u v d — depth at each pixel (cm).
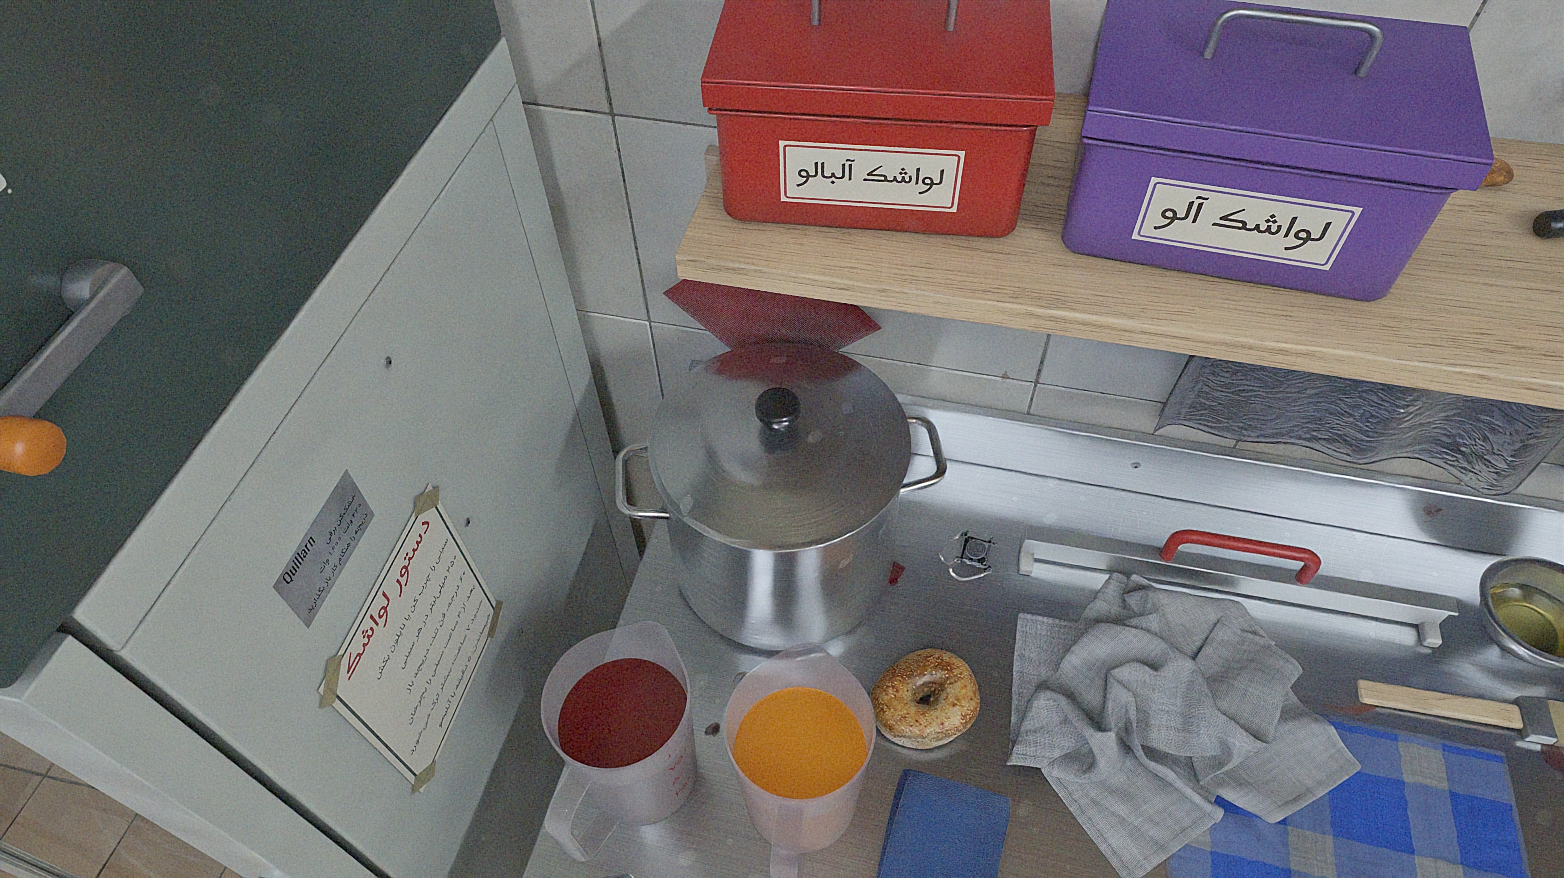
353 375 65.0
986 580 98.9
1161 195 57.8
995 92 55.5
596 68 82.2
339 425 64.5
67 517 45.7
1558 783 85.8
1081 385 97.2
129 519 49.1
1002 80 56.2
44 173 41.7
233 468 55.6
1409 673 92.0
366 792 76.0
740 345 98.1
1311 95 54.5
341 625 68.7
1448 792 85.3
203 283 51.1
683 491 82.4
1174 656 87.9
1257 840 83.2
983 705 91.0
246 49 51.3
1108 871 82.2
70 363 42.2
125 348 47.1
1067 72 72.8
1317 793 85.2
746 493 81.0
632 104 84.0
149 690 54.4
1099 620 95.1
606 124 86.3
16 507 43.1
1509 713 88.5
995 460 106.2
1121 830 84.0
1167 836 83.5
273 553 60.2
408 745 80.9
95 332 43.1
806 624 90.2
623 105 84.3
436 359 74.9
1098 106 54.5
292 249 57.2
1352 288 59.0
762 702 80.6
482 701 94.0
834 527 80.1
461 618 86.2
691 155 86.8
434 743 85.4
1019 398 100.8
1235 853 82.7
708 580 88.0
